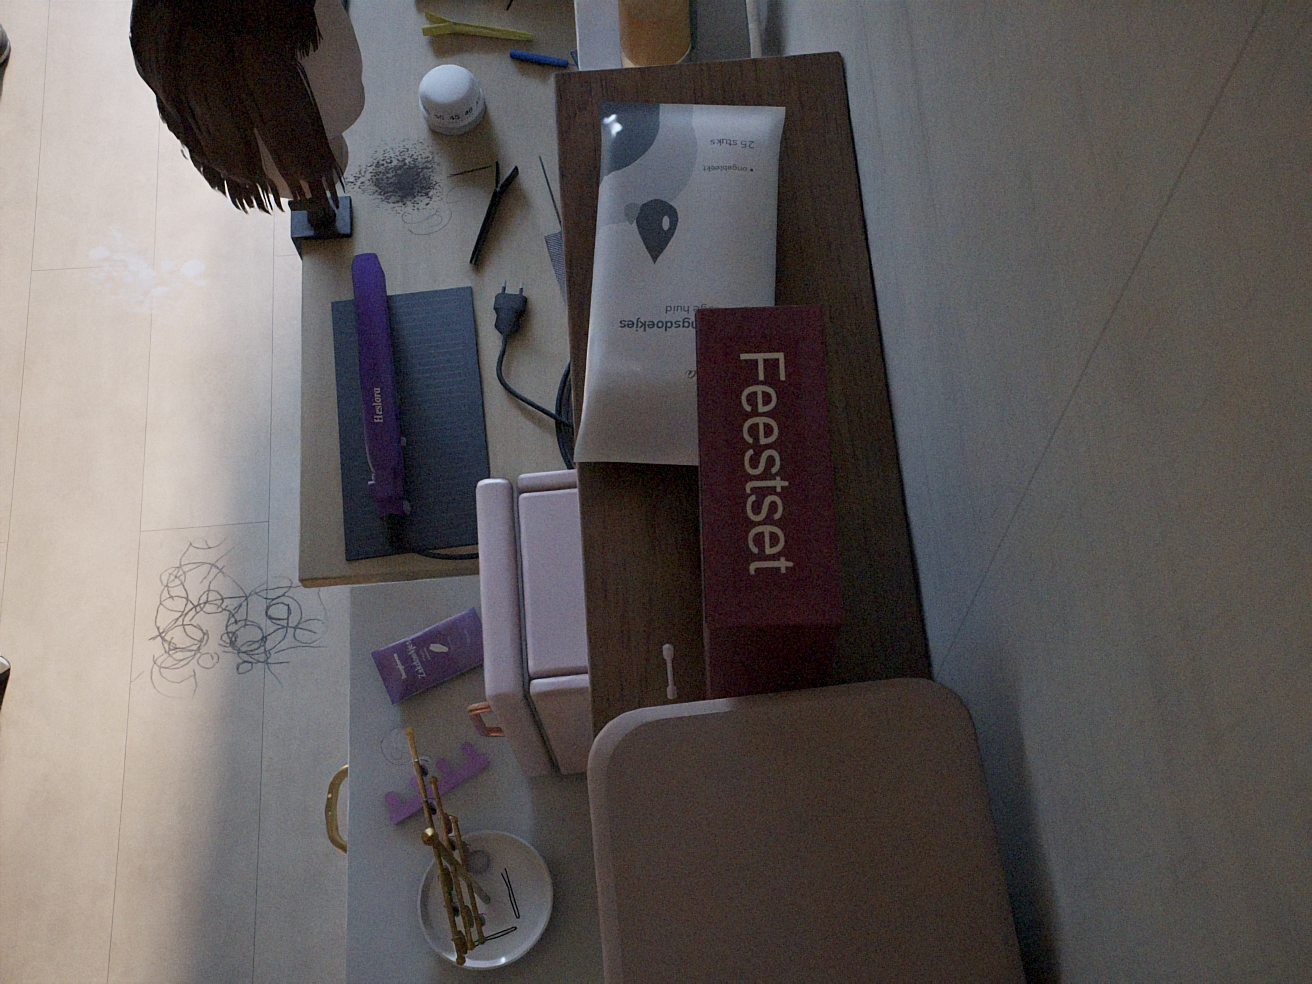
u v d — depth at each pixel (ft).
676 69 2.602
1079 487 1.351
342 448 5.220
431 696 4.765
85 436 8.018
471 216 5.582
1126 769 1.284
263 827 7.245
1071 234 1.317
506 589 3.950
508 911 4.501
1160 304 1.106
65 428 8.036
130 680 7.522
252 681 7.513
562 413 5.279
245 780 7.330
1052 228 1.375
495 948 4.461
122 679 7.524
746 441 1.724
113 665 7.551
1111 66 1.181
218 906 7.113
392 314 5.415
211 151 4.760
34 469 7.949
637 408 2.259
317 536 5.112
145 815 7.274
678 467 2.324
